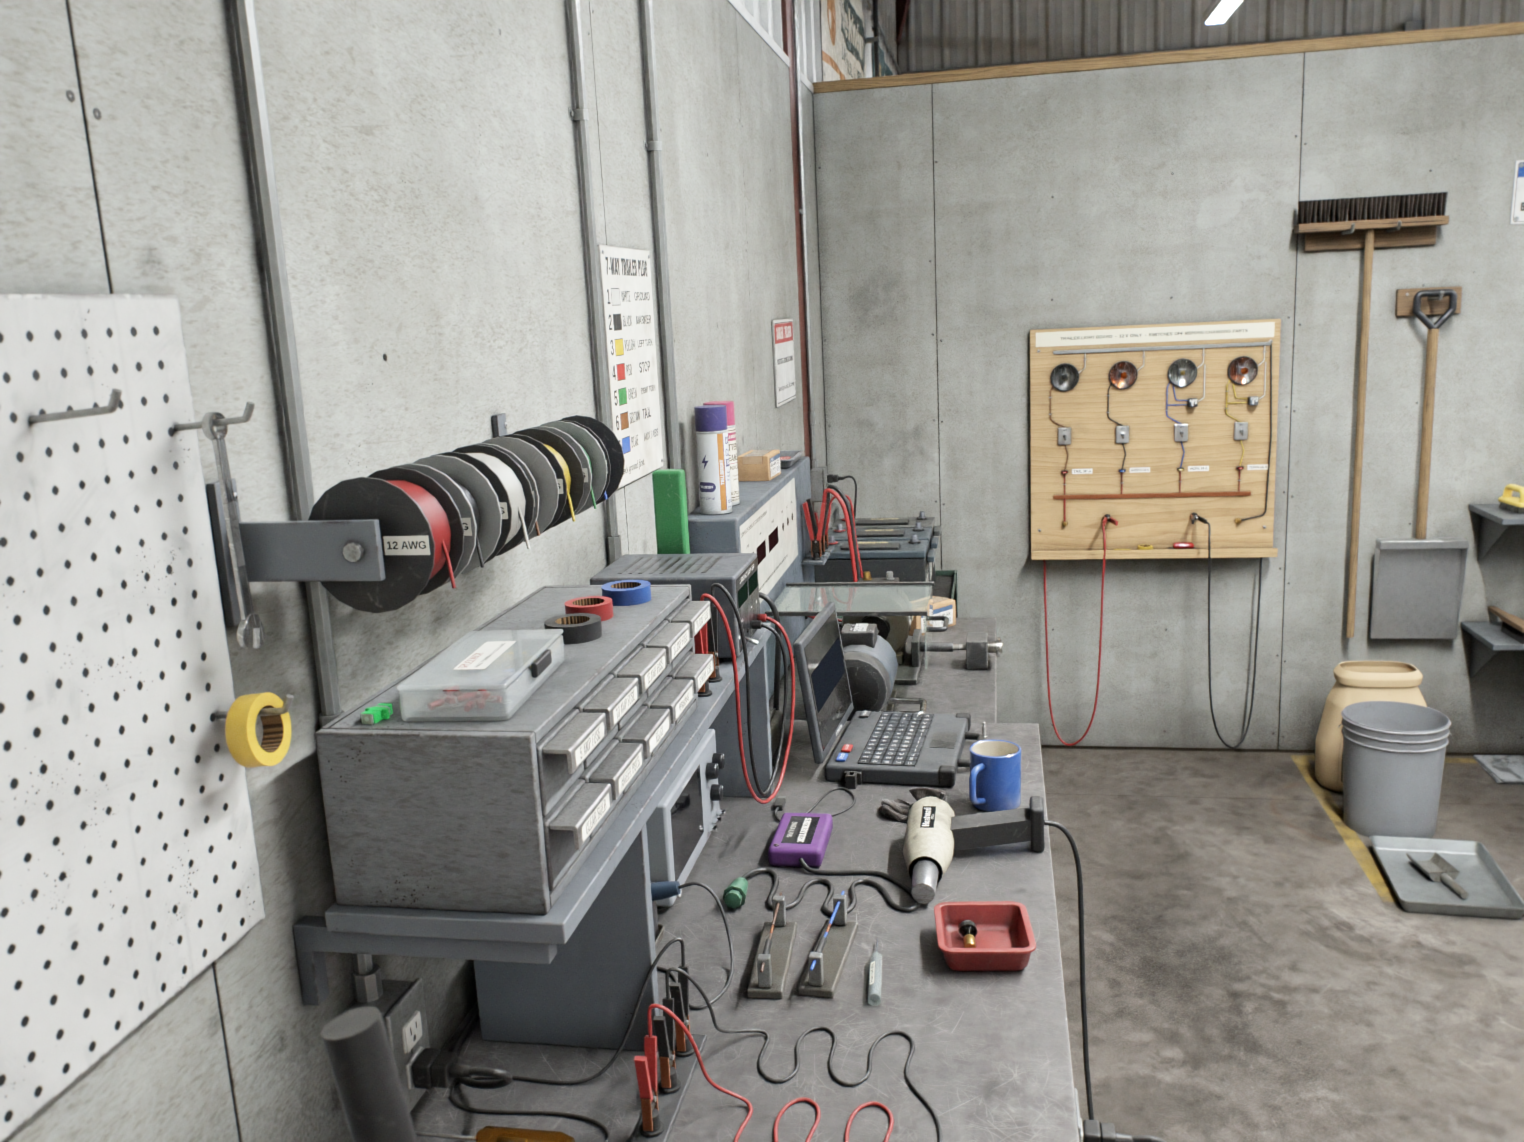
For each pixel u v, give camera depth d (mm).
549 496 1315
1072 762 4599
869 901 1710
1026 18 8182
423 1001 1265
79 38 878
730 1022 1437
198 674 971
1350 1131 2537
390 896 1105
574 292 1903
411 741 1068
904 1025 1414
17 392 794
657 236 2335
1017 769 1974
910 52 8344
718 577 1794
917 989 1486
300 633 1148
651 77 2276
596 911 1362
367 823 1094
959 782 2113
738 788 2094
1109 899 3552
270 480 1103
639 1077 1214
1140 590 4566
